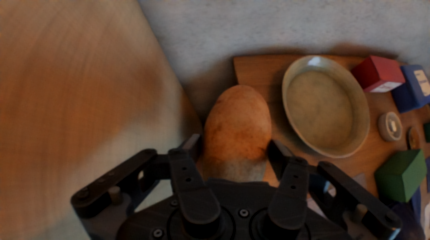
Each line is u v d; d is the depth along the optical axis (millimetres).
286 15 211
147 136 178
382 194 197
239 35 258
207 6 192
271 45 290
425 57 251
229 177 104
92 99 91
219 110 128
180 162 69
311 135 251
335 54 317
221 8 197
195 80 409
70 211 56
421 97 189
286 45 290
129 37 146
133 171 66
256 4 192
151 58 211
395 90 256
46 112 53
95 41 92
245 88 147
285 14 209
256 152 113
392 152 230
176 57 302
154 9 182
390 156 228
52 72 57
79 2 69
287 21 224
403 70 217
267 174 244
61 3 54
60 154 59
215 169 109
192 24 223
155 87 222
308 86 280
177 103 354
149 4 172
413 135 229
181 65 333
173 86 332
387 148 234
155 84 222
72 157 68
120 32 127
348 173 231
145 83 186
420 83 200
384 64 220
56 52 58
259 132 117
